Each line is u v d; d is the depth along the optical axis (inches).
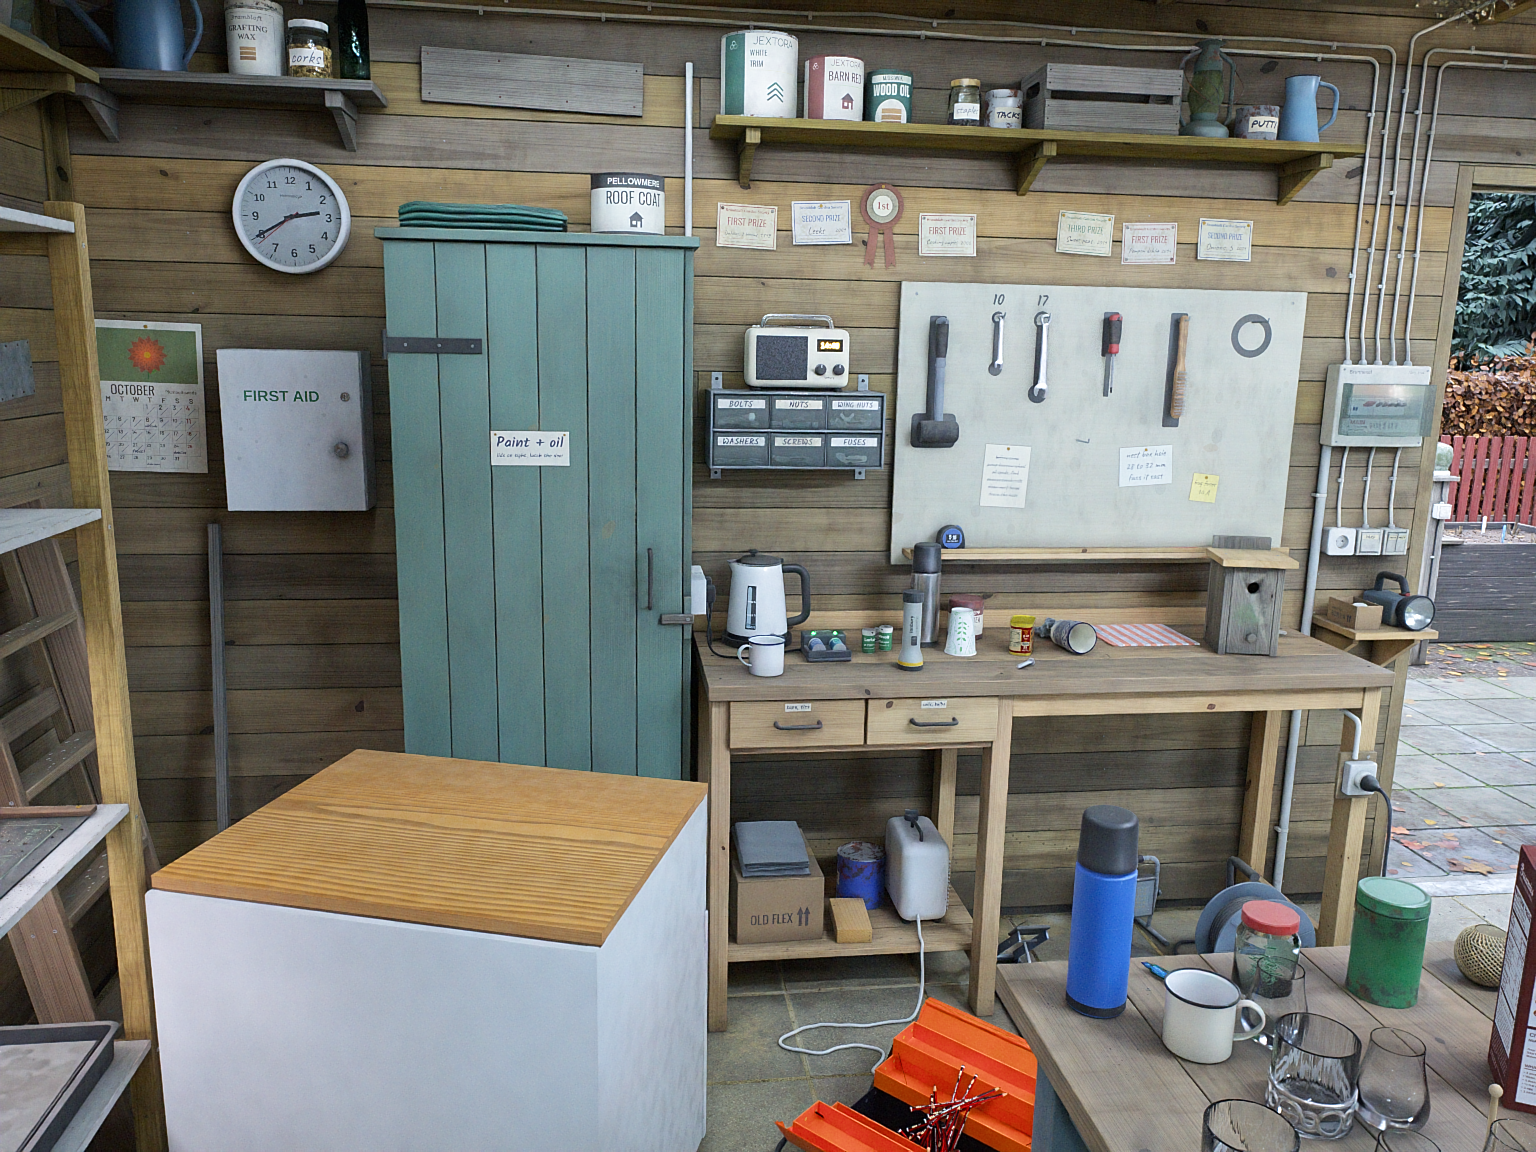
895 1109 96.31
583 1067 68.68
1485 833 160.64
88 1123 71.81
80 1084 72.76
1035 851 133.27
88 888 91.34
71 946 86.01
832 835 129.48
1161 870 135.92
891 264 117.94
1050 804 132.29
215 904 72.01
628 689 106.80
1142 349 122.20
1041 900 134.60
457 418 100.05
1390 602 126.91
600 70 110.11
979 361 120.15
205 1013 73.79
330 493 110.07
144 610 114.96
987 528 123.82
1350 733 115.22
